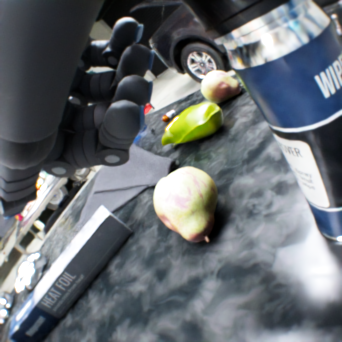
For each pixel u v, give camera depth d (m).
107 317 0.252
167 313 0.205
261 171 0.268
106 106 0.142
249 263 0.190
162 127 0.693
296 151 0.110
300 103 0.086
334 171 0.101
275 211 0.212
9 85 0.050
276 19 0.068
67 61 0.058
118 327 0.227
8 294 0.530
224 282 0.193
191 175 0.248
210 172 0.344
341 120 0.084
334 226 0.131
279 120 0.102
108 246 0.353
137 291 0.259
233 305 0.168
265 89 0.093
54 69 0.056
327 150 0.095
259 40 0.079
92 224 0.364
